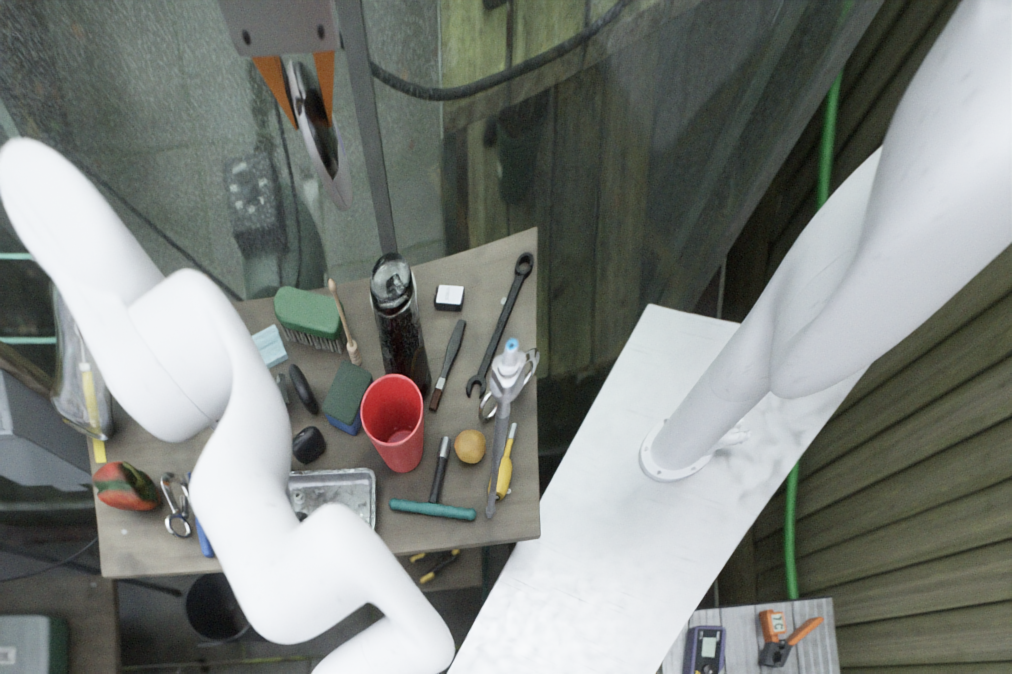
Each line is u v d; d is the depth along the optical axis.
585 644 0.724
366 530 0.293
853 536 0.894
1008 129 0.321
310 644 1.489
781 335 0.462
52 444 0.772
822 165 1.029
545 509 0.747
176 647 1.578
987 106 0.326
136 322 0.331
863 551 0.878
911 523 0.813
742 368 0.531
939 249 0.359
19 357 0.794
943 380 0.787
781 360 0.454
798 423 0.691
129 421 0.747
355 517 0.291
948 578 0.766
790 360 0.443
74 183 0.320
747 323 0.513
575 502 0.738
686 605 0.701
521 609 0.745
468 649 0.759
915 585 0.804
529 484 0.628
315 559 0.271
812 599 0.793
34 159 0.318
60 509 1.535
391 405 0.613
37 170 0.319
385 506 0.666
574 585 0.732
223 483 0.304
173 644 1.580
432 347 0.663
